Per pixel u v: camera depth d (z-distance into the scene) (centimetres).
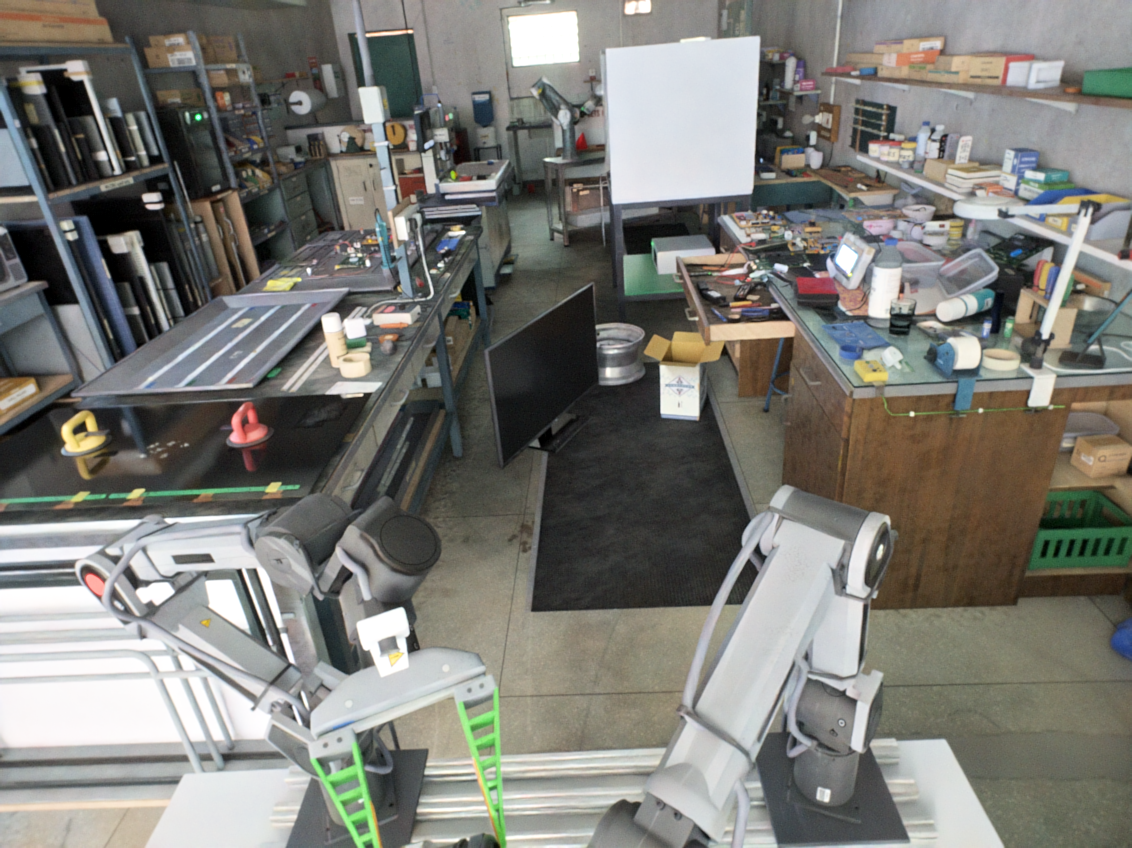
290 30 781.5
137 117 437.4
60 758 161.0
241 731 163.2
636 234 703.4
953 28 318.4
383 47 940.5
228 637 78.2
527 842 78.2
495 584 251.4
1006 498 207.0
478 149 970.3
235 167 593.7
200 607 79.4
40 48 352.5
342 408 198.8
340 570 61.7
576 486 303.8
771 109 650.1
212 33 620.8
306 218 674.9
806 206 541.7
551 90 649.4
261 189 600.5
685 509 283.1
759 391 366.8
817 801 78.5
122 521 149.7
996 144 288.6
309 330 255.5
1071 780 173.0
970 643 212.5
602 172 764.8
